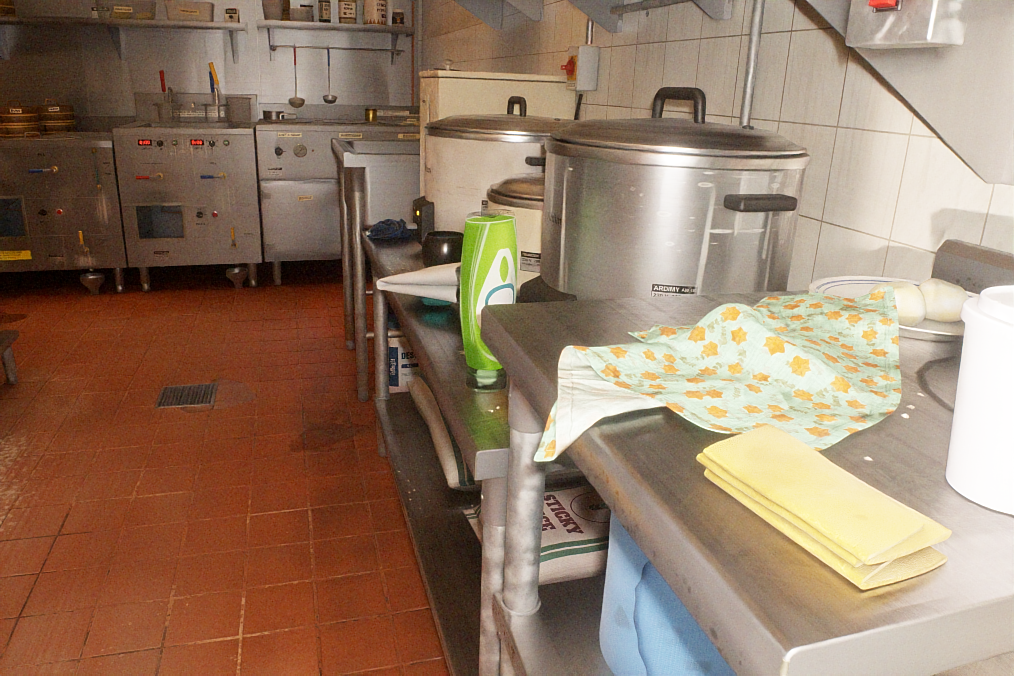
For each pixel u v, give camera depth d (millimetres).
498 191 1364
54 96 4028
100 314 3463
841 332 689
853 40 549
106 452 2197
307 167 3836
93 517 1867
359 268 2456
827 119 1158
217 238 3822
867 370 613
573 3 1808
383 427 1996
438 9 3975
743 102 1325
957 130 821
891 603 330
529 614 838
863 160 1090
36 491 1969
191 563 1710
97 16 3890
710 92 1479
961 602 332
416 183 2430
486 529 922
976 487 412
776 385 565
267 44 4262
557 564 1366
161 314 3502
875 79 1054
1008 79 819
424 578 1409
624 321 728
